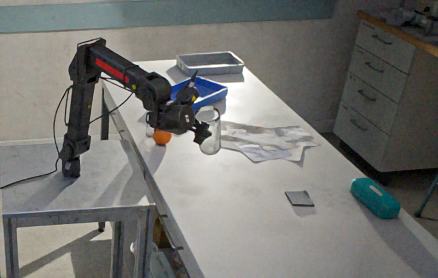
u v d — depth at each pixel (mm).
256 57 3750
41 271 2847
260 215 1673
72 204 1753
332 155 1969
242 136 2079
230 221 1648
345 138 3724
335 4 3645
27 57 3543
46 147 2058
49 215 1736
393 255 1518
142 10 3480
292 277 1446
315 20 3680
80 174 1888
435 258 1507
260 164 1919
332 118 4058
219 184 1815
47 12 3409
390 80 3269
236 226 1628
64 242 3041
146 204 1751
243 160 1942
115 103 2336
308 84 3900
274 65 3796
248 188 1795
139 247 1828
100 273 2833
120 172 1911
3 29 3423
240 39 3674
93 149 2044
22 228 3146
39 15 3411
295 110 3986
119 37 3560
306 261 1498
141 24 3522
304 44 3751
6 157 1998
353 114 3624
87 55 1627
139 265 1864
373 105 3429
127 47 3599
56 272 2840
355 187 1741
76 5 3412
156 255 2401
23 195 1795
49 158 1991
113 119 2405
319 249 1540
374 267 1477
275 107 2298
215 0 3511
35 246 3013
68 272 2840
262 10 3583
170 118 1481
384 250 1535
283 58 3780
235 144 2029
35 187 1834
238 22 3617
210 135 1635
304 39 3734
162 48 3633
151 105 1504
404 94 3196
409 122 3292
